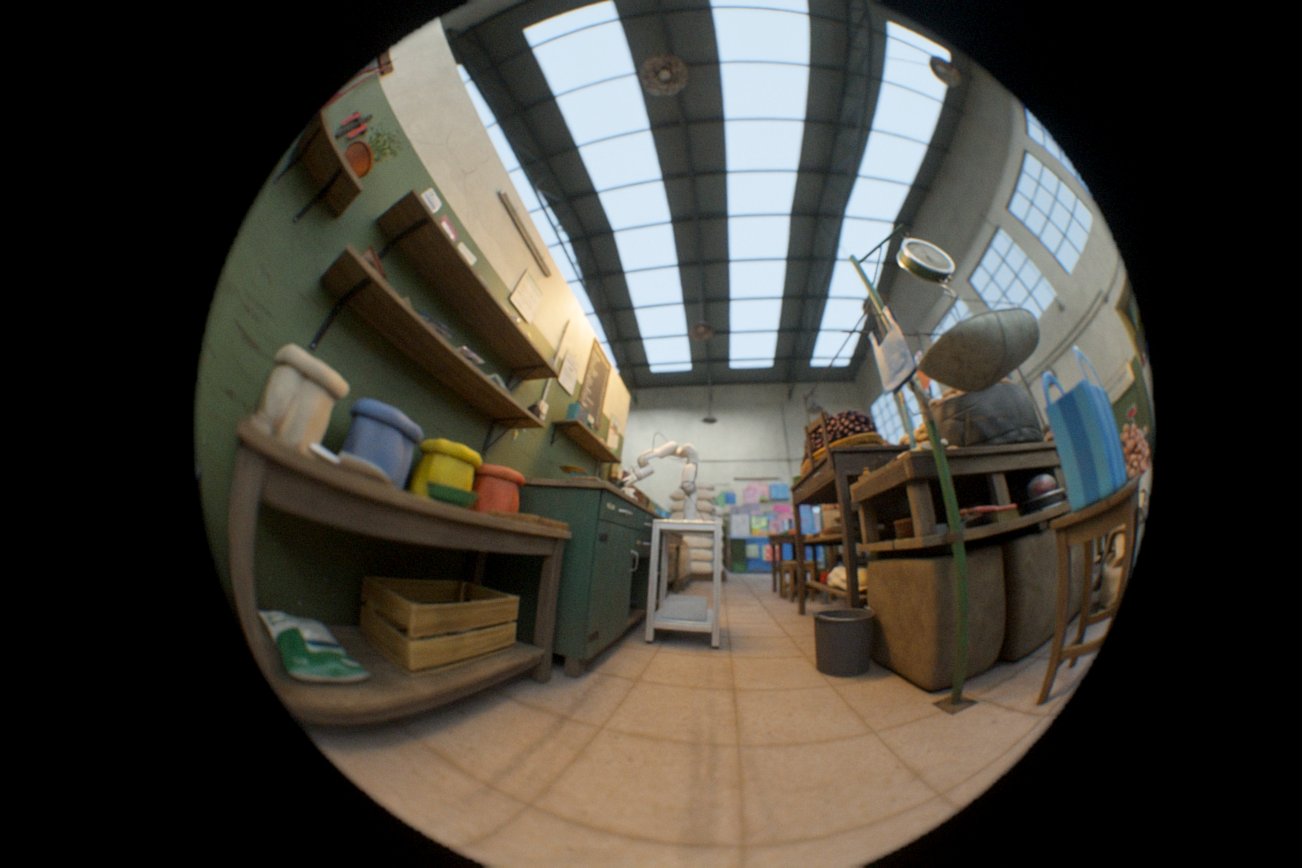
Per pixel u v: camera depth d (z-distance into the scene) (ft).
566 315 6.443
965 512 5.387
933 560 2.406
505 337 3.867
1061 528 1.016
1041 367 7.924
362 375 2.064
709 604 8.750
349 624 1.488
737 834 0.612
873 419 28.637
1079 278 3.720
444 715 1.365
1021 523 1.941
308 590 1.154
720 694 2.718
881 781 0.764
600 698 2.463
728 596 10.432
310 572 1.245
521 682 2.467
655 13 4.812
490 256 3.827
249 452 0.436
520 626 3.249
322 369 1.194
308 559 1.264
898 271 20.478
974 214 9.824
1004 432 2.767
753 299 25.359
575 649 3.045
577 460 6.998
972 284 12.353
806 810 0.725
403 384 2.602
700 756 1.534
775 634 5.197
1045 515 1.832
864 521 4.076
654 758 1.494
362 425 1.680
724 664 3.700
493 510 2.887
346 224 1.435
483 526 2.216
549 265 5.571
